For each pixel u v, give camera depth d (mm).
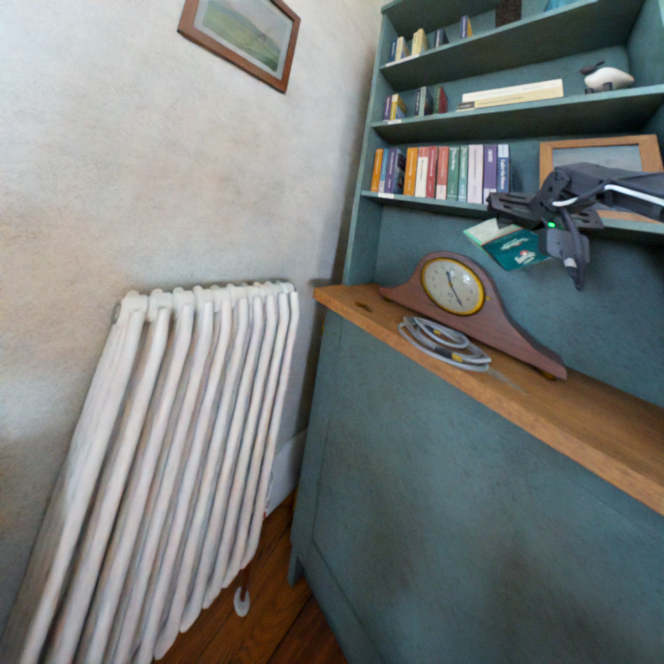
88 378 427
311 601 555
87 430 337
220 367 436
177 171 543
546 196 385
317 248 906
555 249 358
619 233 470
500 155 641
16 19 373
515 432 392
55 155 402
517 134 706
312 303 880
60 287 403
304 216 855
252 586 556
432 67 878
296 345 815
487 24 898
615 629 296
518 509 372
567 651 312
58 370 400
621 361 490
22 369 371
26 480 373
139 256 487
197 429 412
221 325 455
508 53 741
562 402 383
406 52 1037
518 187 689
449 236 773
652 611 284
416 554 433
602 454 292
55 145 402
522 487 375
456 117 693
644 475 272
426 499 446
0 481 354
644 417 397
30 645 267
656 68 487
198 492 420
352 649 449
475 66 825
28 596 312
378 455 518
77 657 324
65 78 412
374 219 912
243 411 471
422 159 786
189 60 567
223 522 475
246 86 684
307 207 868
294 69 830
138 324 359
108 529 317
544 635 326
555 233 364
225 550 439
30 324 378
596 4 553
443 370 420
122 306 376
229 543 443
